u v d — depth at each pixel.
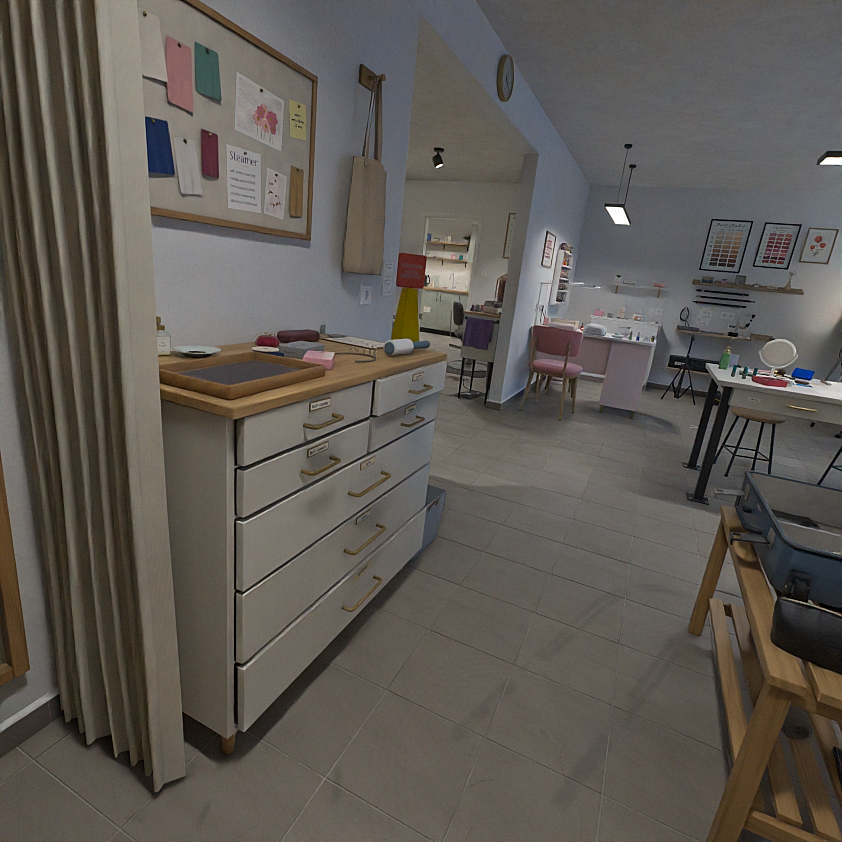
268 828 1.063
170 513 1.047
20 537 1.092
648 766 1.297
